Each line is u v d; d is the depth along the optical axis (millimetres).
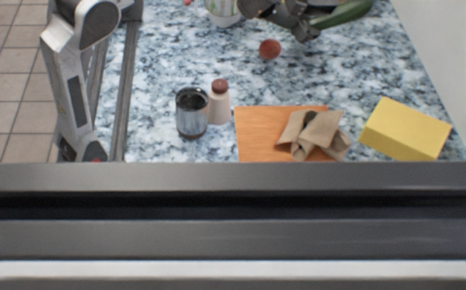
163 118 1097
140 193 166
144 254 150
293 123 1026
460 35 1034
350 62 1214
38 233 155
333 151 996
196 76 1191
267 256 148
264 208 170
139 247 151
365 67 1200
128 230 155
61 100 720
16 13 2747
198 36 1300
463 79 1024
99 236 154
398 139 970
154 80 1185
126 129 1060
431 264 145
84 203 170
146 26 1336
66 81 685
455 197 165
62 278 145
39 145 2072
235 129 1069
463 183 165
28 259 150
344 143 1022
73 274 146
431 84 1154
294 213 168
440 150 1017
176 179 169
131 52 1213
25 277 146
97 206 171
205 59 1234
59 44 644
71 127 756
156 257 149
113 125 1045
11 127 2147
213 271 145
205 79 1183
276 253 149
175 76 1193
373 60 1218
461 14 1029
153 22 1348
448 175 167
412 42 1255
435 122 999
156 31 1319
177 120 1023
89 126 778
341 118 1085
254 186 166
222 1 1215
